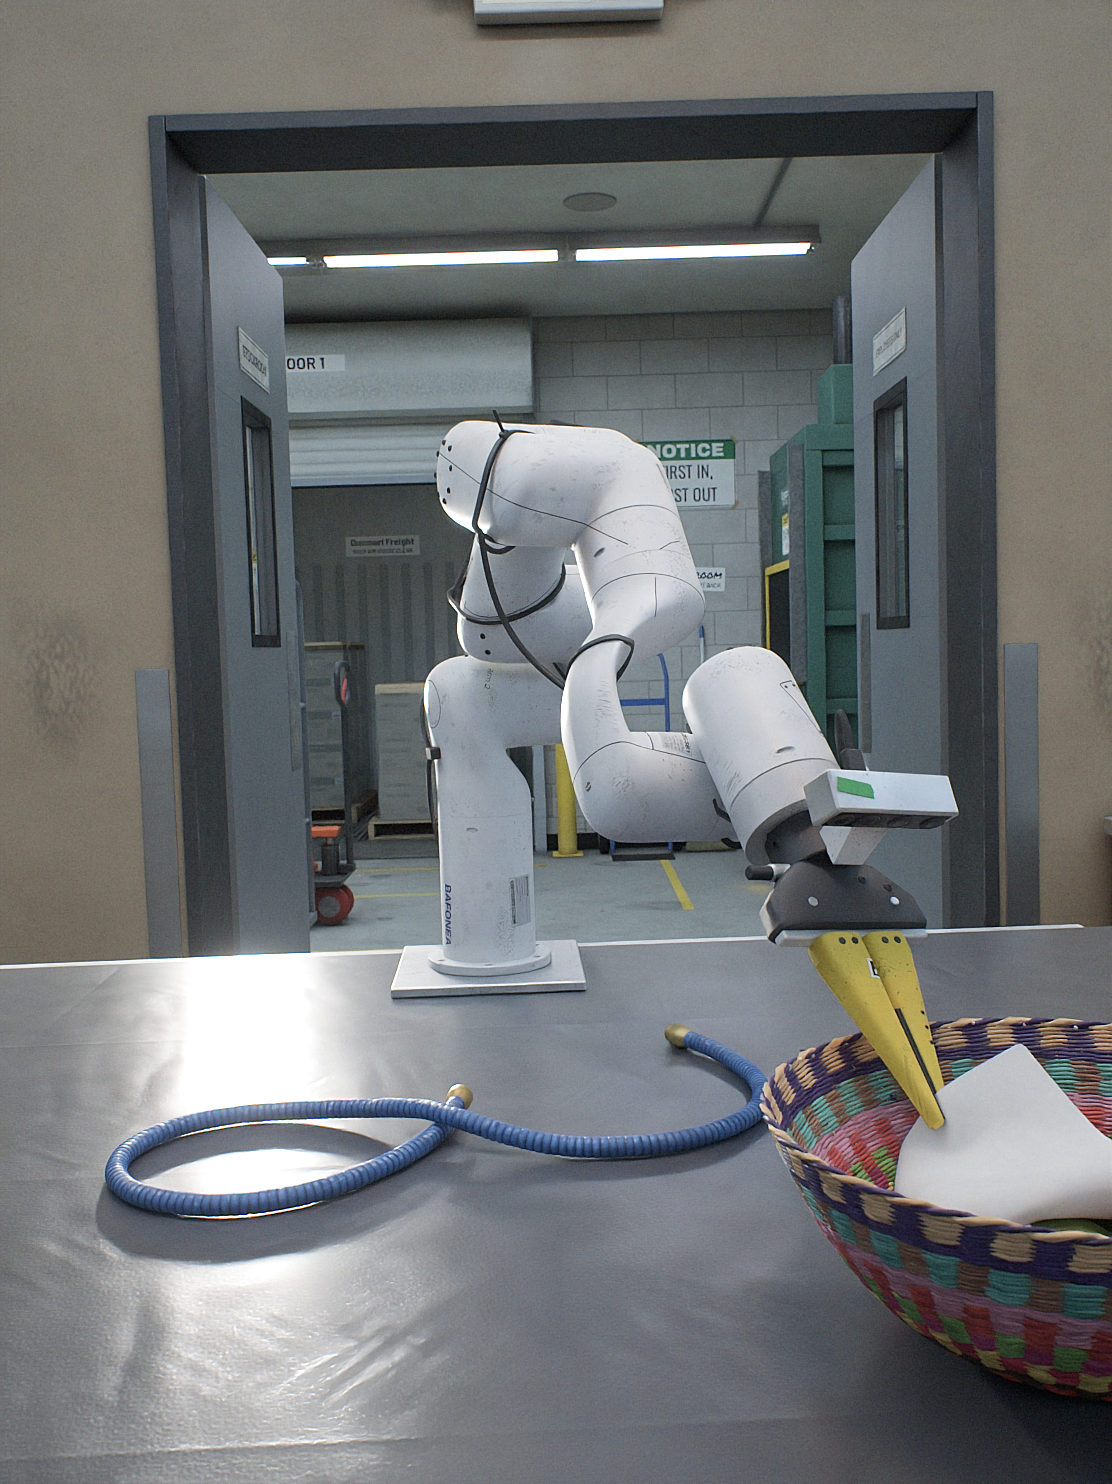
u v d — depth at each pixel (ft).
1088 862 8.328
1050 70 8.024
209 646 8.642
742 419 26.943
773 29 8.003
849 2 7.994
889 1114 2.508
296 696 11.458
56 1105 3.367
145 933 8.335
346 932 19.992
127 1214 2.693
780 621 23.205
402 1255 2.473
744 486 27.028
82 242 8.067
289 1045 3.820
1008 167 8.059
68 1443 1.914
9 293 8.084
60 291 8.085
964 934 4.980
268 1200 2.662
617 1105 3.242
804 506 21.228
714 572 27.131
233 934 9.243
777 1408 1.947
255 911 9.728
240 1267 2.445
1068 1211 2.014
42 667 8.228
